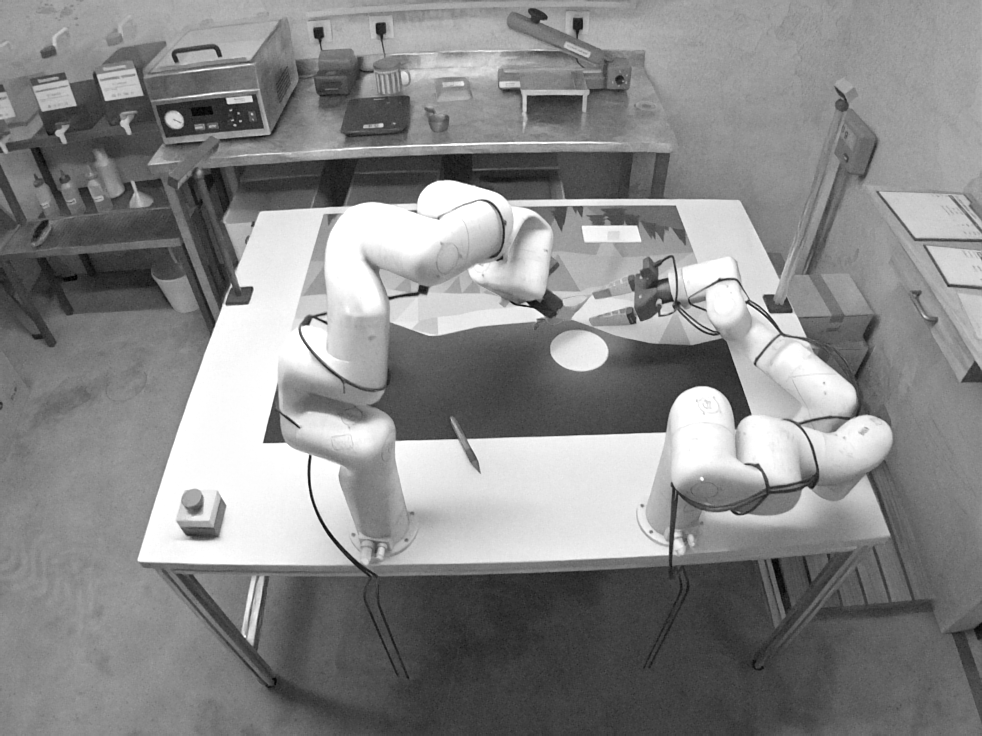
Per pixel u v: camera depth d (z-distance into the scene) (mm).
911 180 1910
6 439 2225
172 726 1617
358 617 1855
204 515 1147
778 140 2561
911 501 1972
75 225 2339
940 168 1753
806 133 2534
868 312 2103
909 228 1478
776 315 1572
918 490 1934
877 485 2026
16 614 1801
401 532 1157
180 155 1937
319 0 2123
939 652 1729
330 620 1847
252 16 2144
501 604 1885
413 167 2332
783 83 2378
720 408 974
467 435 1334
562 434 1335
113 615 1826
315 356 907
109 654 1742
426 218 853
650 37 2258
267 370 1458
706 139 2564
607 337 1518
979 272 1372
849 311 2106
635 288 1350
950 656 1717
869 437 999
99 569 1927
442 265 845
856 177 2253
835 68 2317
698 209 1872
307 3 2127
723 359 1471
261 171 2344
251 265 1712
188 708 1655
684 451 938
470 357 1478
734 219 1841
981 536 1615
